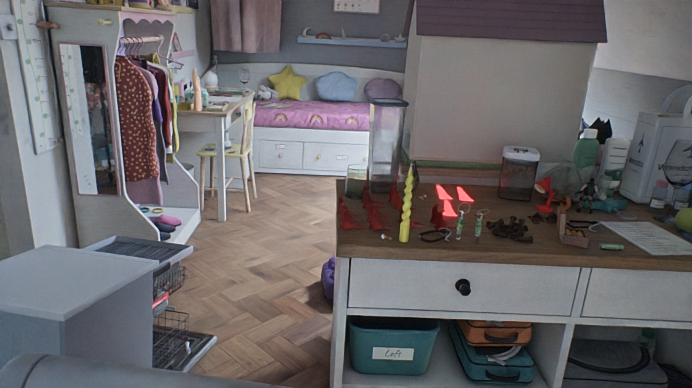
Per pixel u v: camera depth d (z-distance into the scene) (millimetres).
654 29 1822
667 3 1614
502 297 1224
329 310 2227
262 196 3653
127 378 533
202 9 4456
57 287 1248
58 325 1126
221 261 2630
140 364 1448
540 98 1624
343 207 1261
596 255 1159
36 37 1984
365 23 4771
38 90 2008
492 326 1340
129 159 2310
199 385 526
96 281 1299
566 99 1626
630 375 1436
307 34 4795
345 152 4155
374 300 1221
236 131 3649
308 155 4158
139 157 2321
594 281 1213
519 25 1557
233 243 2851
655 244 1231
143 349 1454
